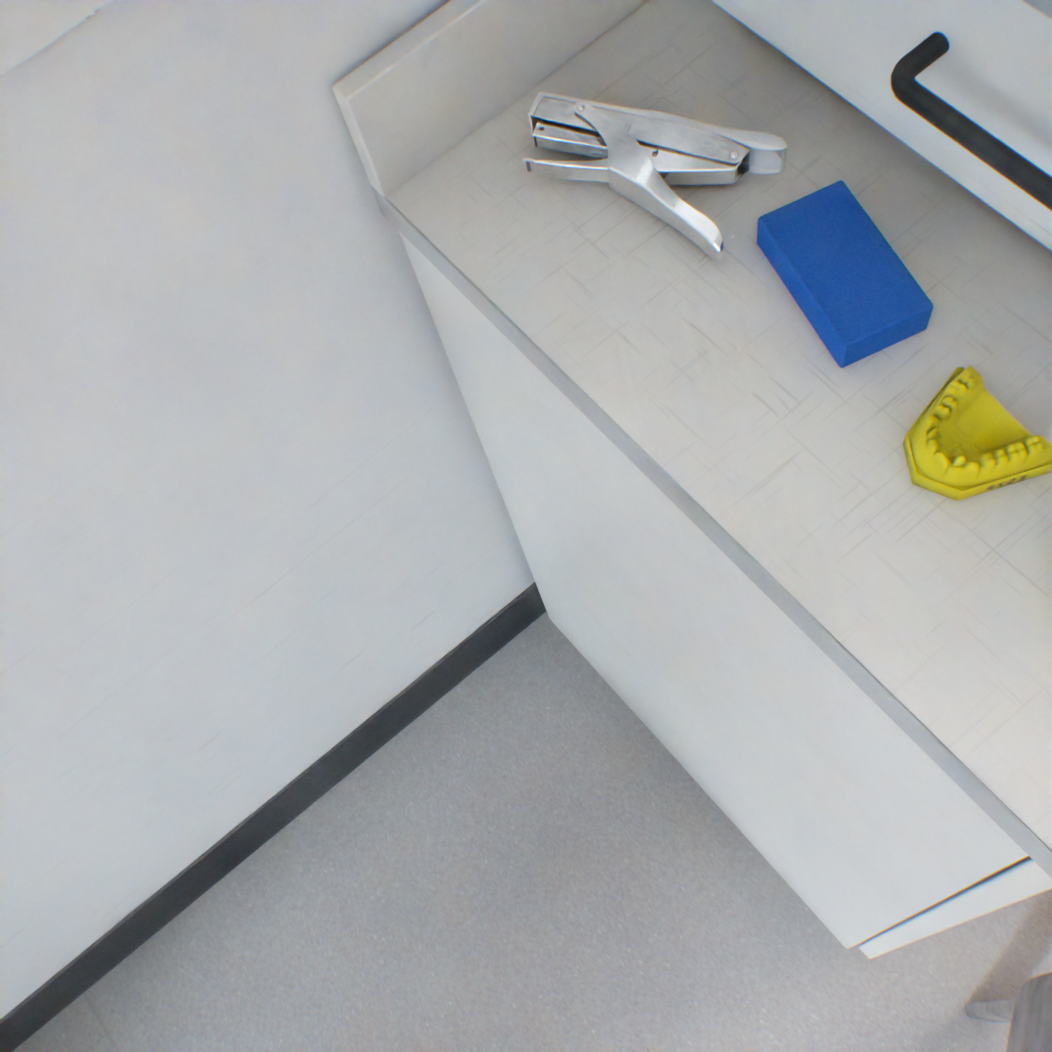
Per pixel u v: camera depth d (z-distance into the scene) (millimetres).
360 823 1525
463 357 916
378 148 731
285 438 929
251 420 885
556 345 706
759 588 661
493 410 959
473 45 720
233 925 1499
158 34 604
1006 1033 1326
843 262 670
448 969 1440
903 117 678
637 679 1305
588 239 732
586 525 962
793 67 759
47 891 1232
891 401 661
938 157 690
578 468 848
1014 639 601
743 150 714
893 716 617
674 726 1314
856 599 621
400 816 1520
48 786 1078
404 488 1111
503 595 1469
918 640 608
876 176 719
